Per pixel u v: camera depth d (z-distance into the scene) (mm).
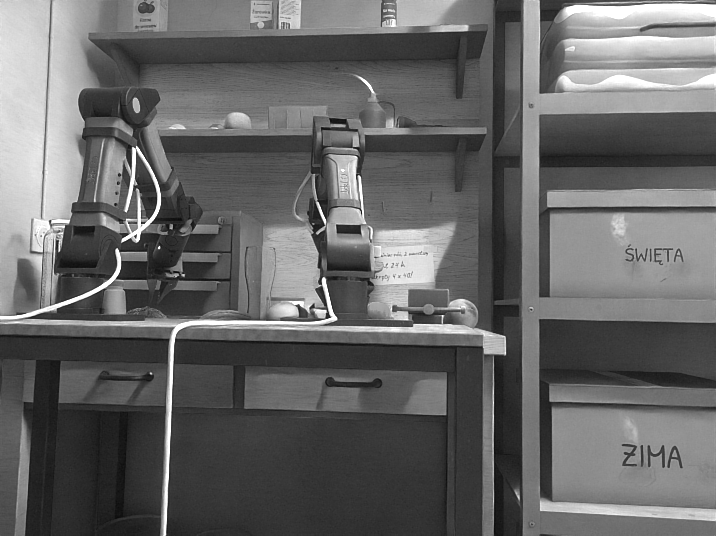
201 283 1557
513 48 1854
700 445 1322
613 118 1443
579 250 1364
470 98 1818
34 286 1562
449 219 1800
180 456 1866
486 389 1269
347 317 906
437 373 1271
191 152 1882
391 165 1827
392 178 1824
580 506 1304
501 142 1666
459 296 1783
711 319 1260
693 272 1331
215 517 1844
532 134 1315
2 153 1437
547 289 1393
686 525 1238
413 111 1831
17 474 1349
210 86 1895
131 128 1081
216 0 1952
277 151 1848
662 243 1343
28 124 1531
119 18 1978
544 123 1488
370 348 732
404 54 1802
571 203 1366
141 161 1186
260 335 748
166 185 1214
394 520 1795
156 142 1190
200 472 1857
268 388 1301
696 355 1749
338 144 1107
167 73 1910
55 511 1672
